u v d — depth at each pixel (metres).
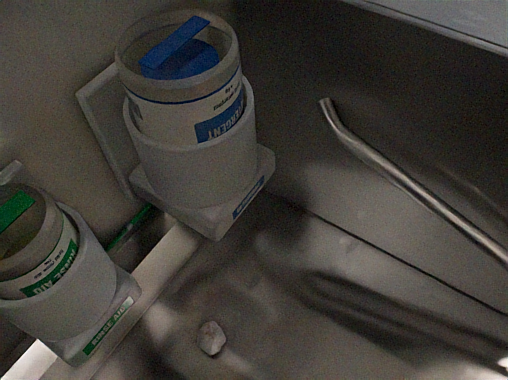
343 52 0.678
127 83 0.561
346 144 0.747
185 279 0.985
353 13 0.621
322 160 0.899
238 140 0.565
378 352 0.880
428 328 0.904
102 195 0.700
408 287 0.956
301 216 1.069
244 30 0.767
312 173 0.952
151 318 0.937
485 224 0.762
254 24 0.744
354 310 0.931
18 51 0.475
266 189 1.170
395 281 0.965
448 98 0.629
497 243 0.733
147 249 0.789
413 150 0.738
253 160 0.642
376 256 1.001
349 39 0.655
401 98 0.676
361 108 0.738
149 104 0.498
